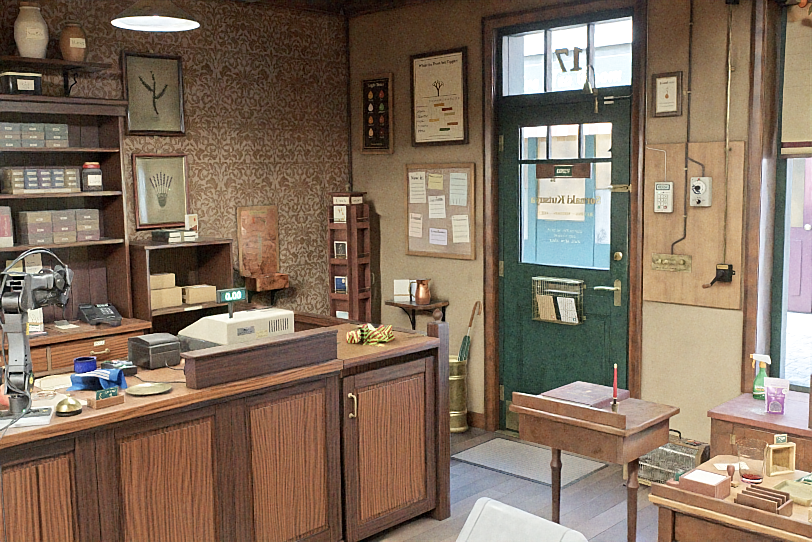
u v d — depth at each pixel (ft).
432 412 13.676
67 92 15.877
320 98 20.225
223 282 17.463
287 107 19.548
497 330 18.437
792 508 7.778
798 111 14.098
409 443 13.355
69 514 9.481
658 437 9.304
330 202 20.661
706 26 14.539
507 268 18.143
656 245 15.492
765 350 14.743
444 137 18.805
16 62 14.643
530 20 16.948
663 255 15.401
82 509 9.575
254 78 18.854
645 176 15.516
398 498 13.263
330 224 19.528
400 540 13.235
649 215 15.533
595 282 16.678
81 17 16.014
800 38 14.004
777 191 14.556
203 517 10.736
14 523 9.054
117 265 16.290
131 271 16.317
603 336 16.689
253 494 11.282
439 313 13.627
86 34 16.100
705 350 15.096
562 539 6.797
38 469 9.197
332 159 20.616
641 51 15.322
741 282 14.533
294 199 19.882
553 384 17.621
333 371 12.033
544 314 17.206
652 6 15.182
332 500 12.265
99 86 16.349
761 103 13.987
